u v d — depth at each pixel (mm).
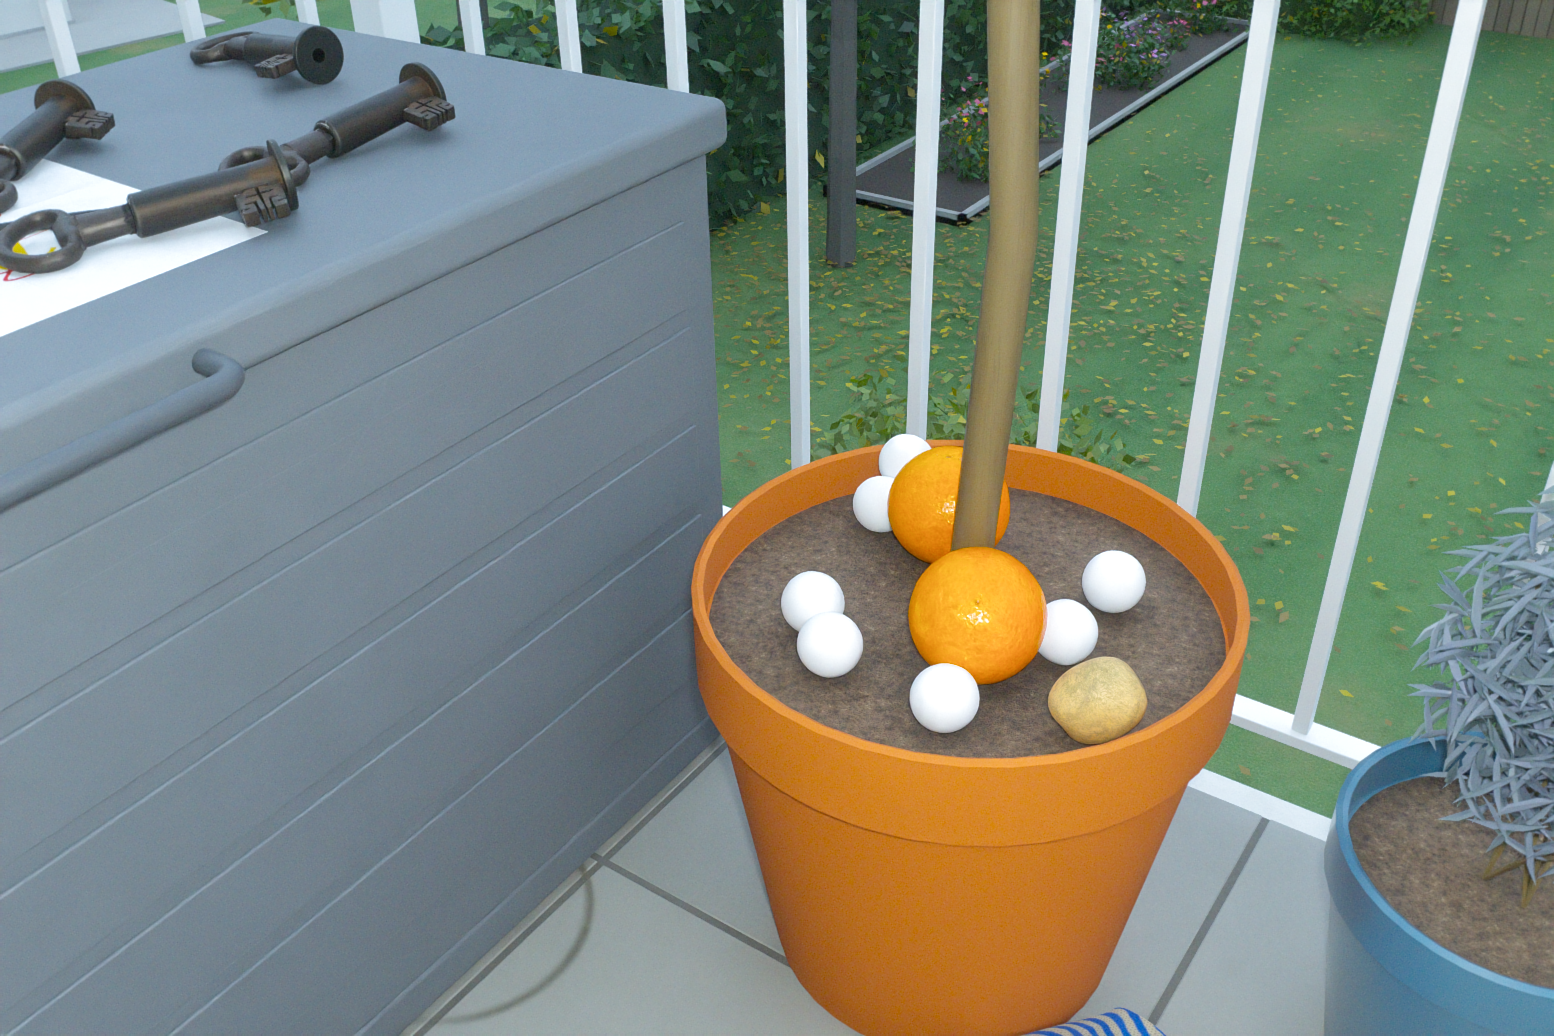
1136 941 988
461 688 866
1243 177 853
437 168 786
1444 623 739
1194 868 1043
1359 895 782
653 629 1026
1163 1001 946
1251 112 832
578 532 912
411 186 762
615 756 1035
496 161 793
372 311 717
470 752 888
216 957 758
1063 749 761
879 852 776
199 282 660
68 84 829
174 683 680
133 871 693
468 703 872
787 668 825
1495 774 712
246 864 756
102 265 680
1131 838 792
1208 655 825
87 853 667
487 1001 958
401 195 751
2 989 649
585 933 1004
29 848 639
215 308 634
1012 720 782
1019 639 767
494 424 819
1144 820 787
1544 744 723
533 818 972
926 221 1001
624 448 926
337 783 800
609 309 870
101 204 753
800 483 957
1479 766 721
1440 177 786
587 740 994
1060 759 711
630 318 890
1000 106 683
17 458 566
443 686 848
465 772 890
